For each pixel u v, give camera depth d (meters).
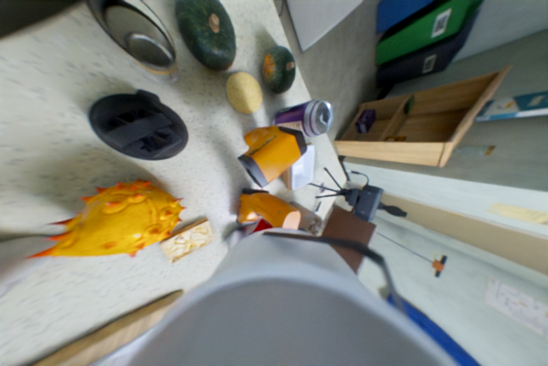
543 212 1.100
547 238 1.258
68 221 0.135
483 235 1.585
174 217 0.172
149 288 0.233
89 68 0.150
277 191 0.356
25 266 0.144
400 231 2.586
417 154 1.261
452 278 2.115
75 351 0.198
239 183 0.281
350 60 1.546
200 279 0.284
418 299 2.156
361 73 1.745
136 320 0.222
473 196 1.234
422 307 2.115
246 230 0.326
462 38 1.680
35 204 0.155
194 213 0.242
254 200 0.225
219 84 0.214
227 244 0.288
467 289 2.037
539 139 1.121
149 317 0.229
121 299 0.217
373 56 1.792
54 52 0.141
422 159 1.278
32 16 0.160
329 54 1.332
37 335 0.186
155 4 0.165
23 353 0.186
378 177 1.703
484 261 2.054
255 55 0.236
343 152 1.859
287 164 0.144
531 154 1.093
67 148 0.154
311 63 1.229
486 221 1.392
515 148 1.139
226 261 0.056
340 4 0.822
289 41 1.049
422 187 1.435
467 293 2.025
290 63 0.219
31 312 0.178
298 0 0.913
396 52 1.703
